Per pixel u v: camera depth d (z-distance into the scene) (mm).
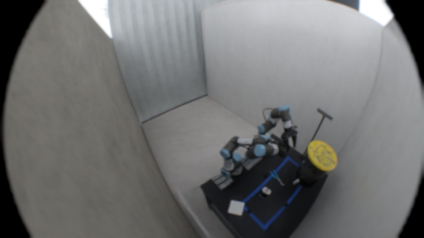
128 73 2435
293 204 940
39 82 64
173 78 3215
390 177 136
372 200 200
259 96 2418
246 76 2448
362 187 349
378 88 497
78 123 225
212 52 2906
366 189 298
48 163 78
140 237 252
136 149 1018
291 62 1563
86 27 312
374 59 493
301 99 1708
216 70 3129
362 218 199
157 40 2410
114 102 827
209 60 3157
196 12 2481
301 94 1672
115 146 497
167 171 2154
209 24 2459
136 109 3011
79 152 192
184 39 2780
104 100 559
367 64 620
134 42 2122
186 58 3122
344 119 1198
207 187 1163
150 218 431
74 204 104
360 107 924
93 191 184
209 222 1512
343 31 689
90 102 348
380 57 391
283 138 800
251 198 1049
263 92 2292
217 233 1390
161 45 2550
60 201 73
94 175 221
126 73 2410
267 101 2309
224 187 1121
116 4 1305
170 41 2615
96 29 531
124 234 195
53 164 90
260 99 2431
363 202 264
